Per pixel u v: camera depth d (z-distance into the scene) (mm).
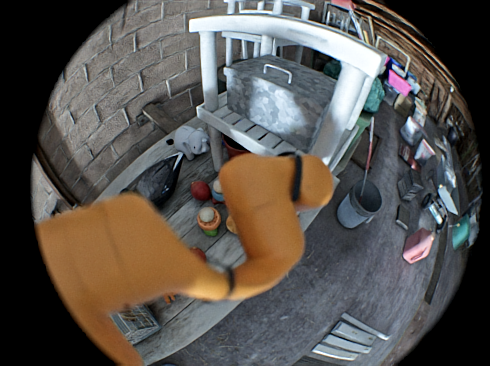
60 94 273
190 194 724
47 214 470
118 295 66
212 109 516
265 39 461
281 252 193
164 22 643
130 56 680
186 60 1114
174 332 426
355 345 846
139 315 426
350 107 252
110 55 511
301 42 200
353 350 812
